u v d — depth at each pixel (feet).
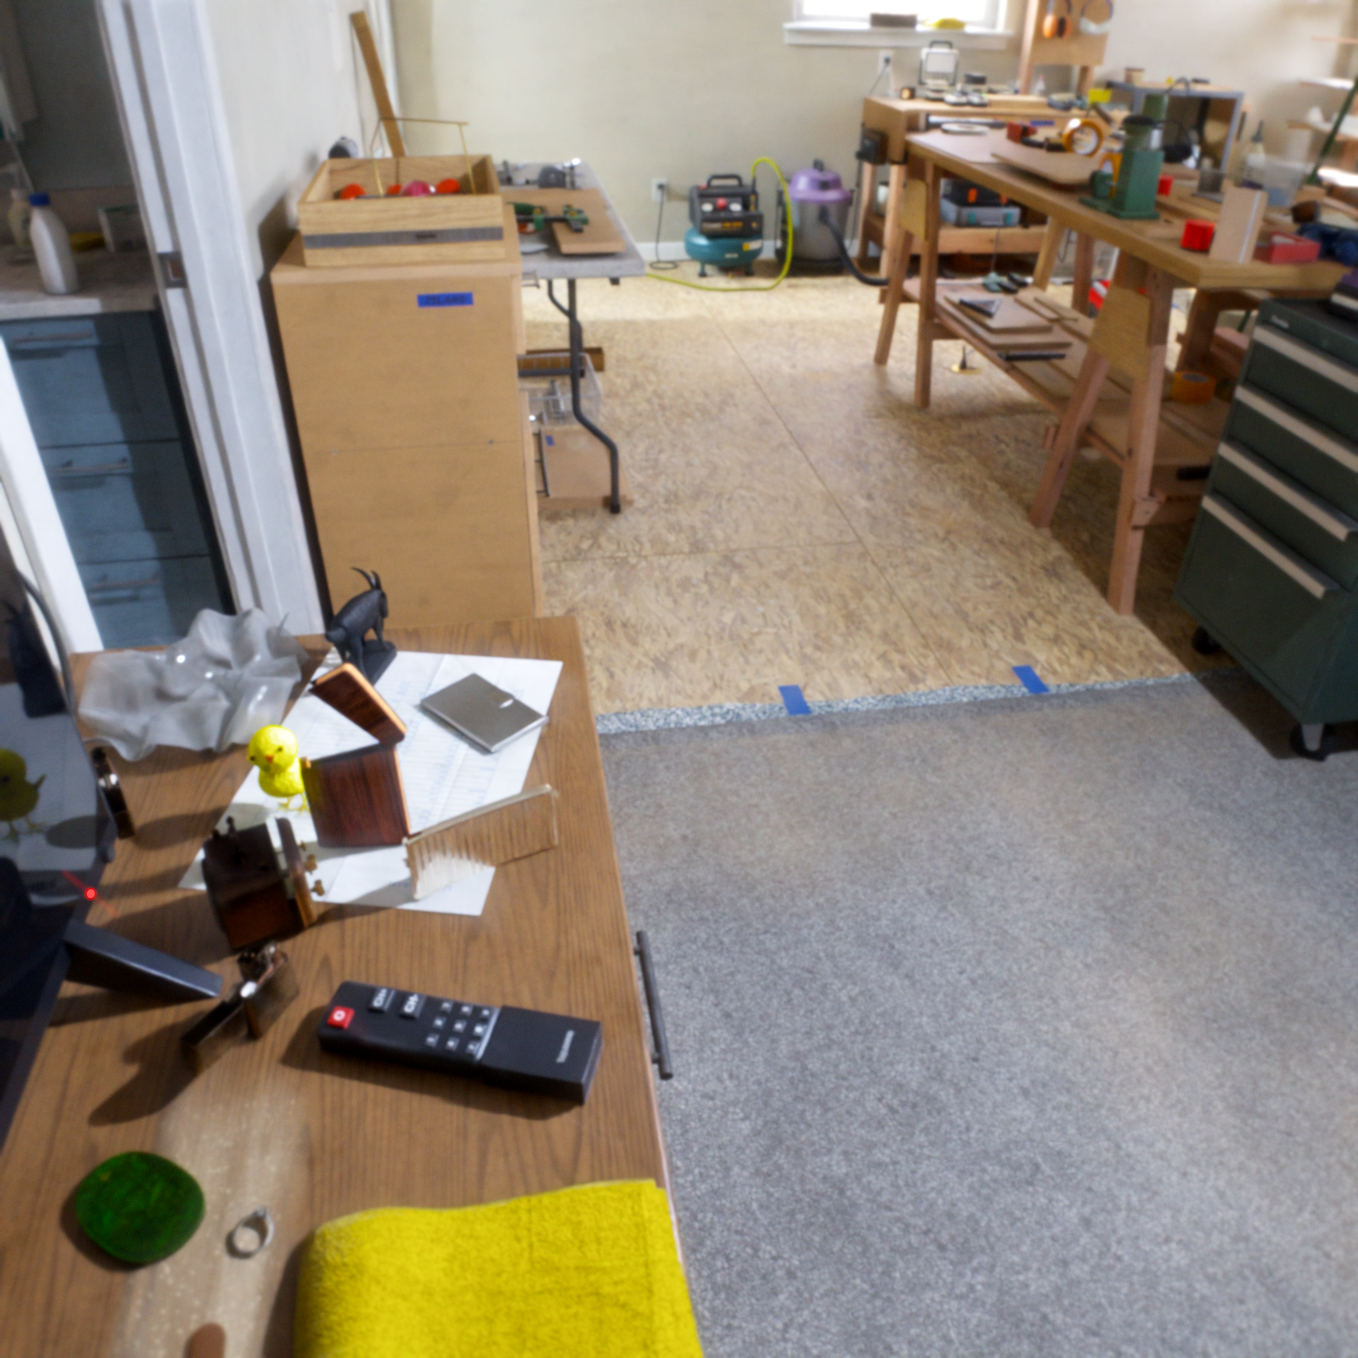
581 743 2.744
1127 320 7.959
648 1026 5.212
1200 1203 4.449
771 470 10.795
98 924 2.203
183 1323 1.547
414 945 2.180
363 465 6.694
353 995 1.991
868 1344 3.982
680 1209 4.435
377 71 11.306
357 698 2.178
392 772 2.297
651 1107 1.880
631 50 16.309
